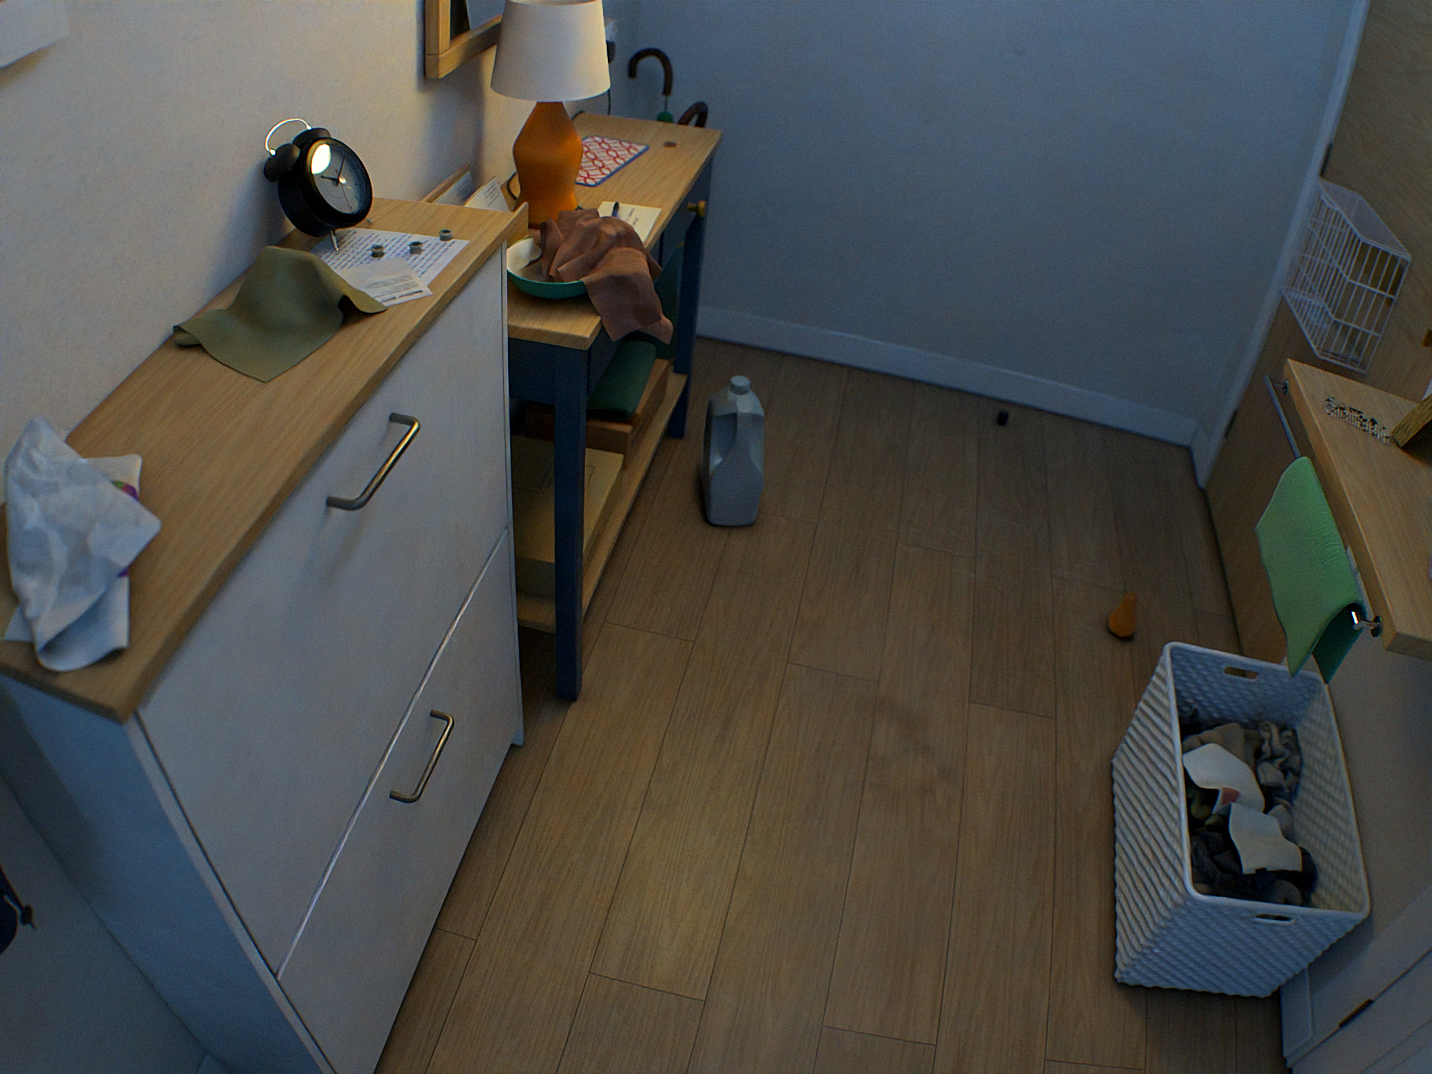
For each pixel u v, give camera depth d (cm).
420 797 136.7
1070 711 206.1
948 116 242.9
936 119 244.2
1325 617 104.3
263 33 97.4
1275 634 204.4
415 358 106.3
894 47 234.2
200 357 94.9
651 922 165.0
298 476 84.2
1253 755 174.3
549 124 158.0
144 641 67.6
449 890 165.5
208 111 92.9
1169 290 257.2
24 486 70.0
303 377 93.2
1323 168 202.1
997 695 208.1
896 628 220.2
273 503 80.8
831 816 183.7
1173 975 154.5
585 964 158.1
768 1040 150.5
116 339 89.1
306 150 106.3
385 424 102.6
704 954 161.4
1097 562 242.1
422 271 109.8
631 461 223.5
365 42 120.1
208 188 97.5
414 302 104.6
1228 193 234.4
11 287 71.8
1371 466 119.2
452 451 123.7
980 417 283.7
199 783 77.9
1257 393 238.1
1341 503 114.5
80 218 78.5
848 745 196.1
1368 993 128.0
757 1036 151.0
